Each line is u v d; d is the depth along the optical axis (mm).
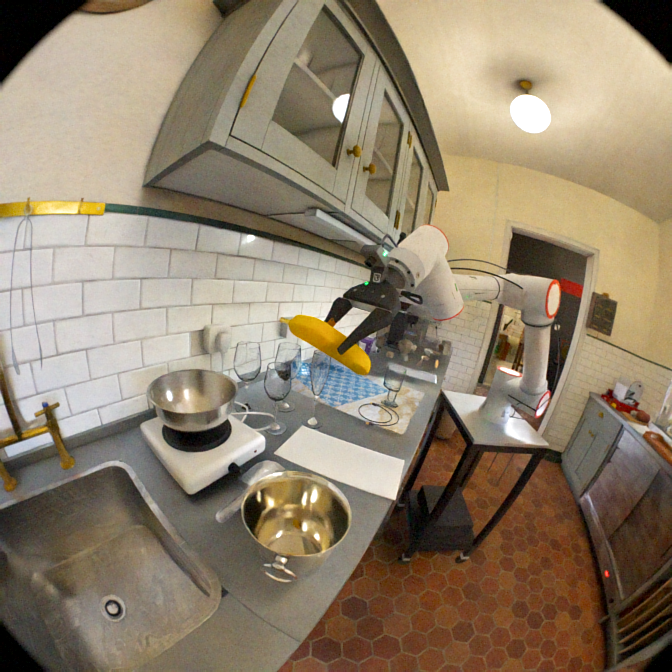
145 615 182
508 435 785
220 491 399
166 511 309
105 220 305
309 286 1050
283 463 524
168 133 275
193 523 310
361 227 689
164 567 315
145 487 335
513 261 3671
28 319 204
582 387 1737
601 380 1612
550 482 1640
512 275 636
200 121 222
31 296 201
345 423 743
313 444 612
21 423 194
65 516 210
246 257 708
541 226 1698
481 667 333
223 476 439
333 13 186
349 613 704
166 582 282
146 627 158
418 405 946
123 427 449
